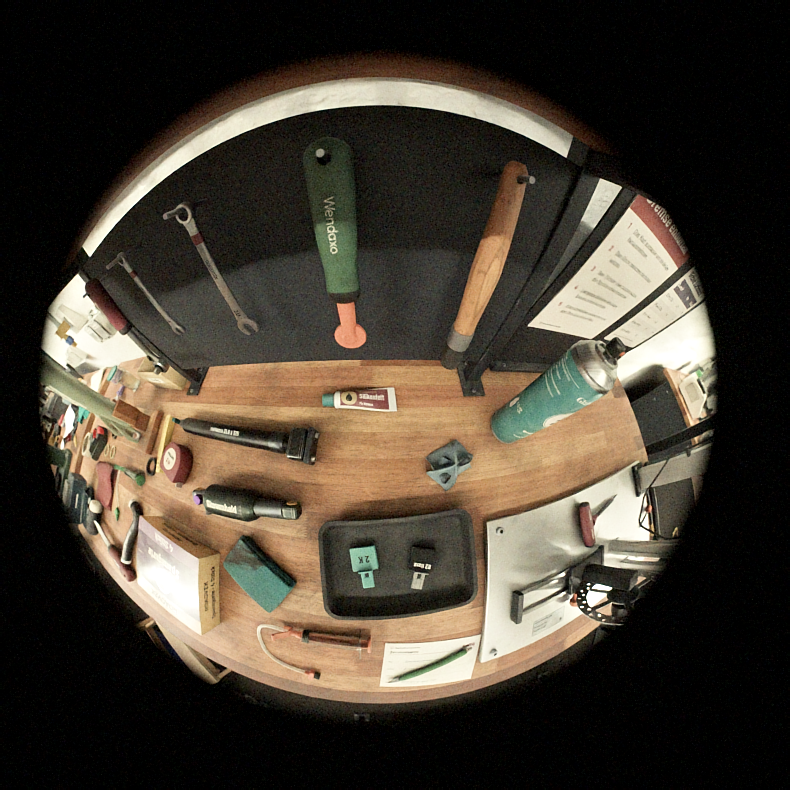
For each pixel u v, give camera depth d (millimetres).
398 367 354
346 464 272
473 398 322
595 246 98
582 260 121
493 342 239
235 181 73
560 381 151
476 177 81
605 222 70
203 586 128
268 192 89
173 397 325
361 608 161
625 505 171
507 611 136
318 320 216
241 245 123
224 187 74
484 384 335
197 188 65
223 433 258
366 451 281
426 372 348
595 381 113
